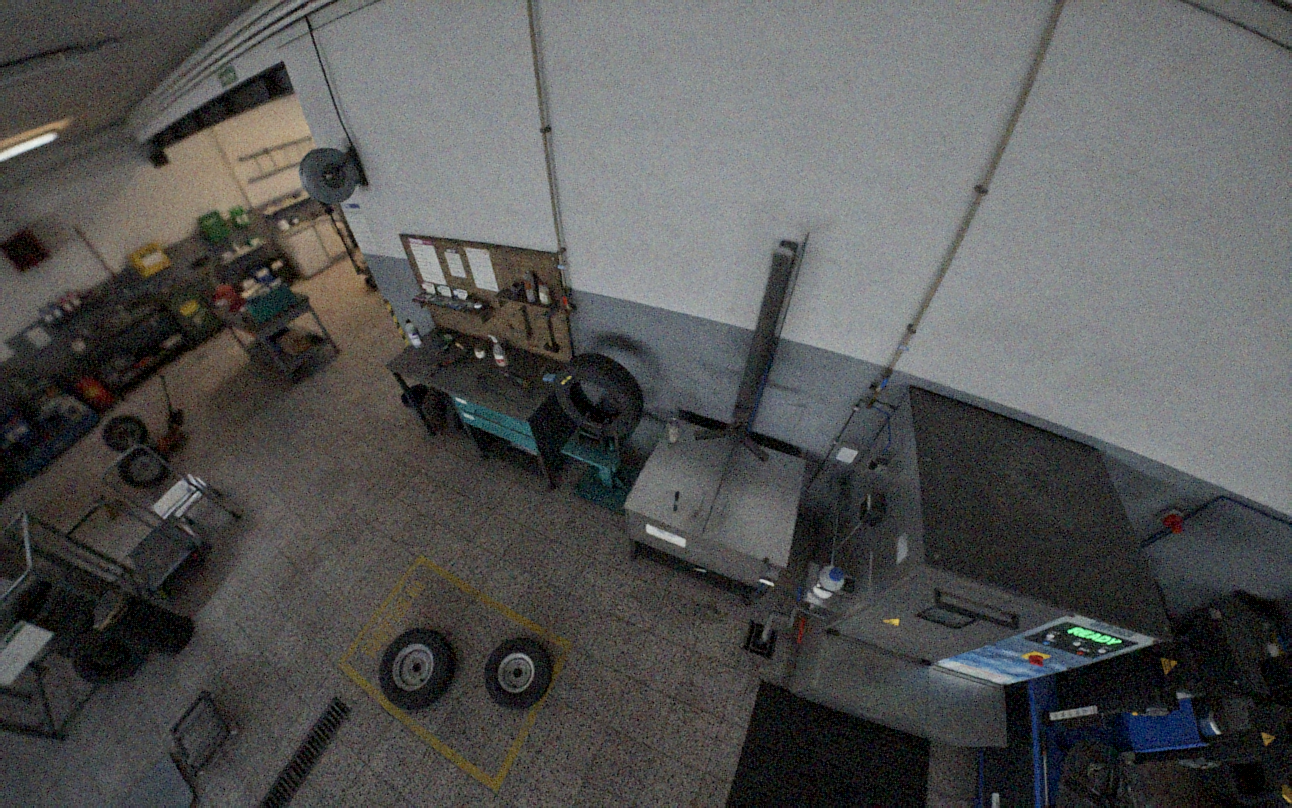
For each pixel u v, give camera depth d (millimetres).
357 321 4817
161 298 3969
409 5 1302
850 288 1545
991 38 772
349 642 2084
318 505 2782
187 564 2295
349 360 4176
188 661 1816
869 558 1573
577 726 1870
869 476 1936
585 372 2049
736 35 1067
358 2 1314
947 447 1438
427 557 2536
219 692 1733
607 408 2699
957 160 1049
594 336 2414
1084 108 760
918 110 1005
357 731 1739
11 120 1171
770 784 1657
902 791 1566
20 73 731
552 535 2694
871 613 1485
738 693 1992
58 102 1382
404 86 1625
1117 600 935
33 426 2774
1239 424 980
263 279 5326
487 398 2429
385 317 4858
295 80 1789
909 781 1596
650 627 2263
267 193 5151
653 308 2073
